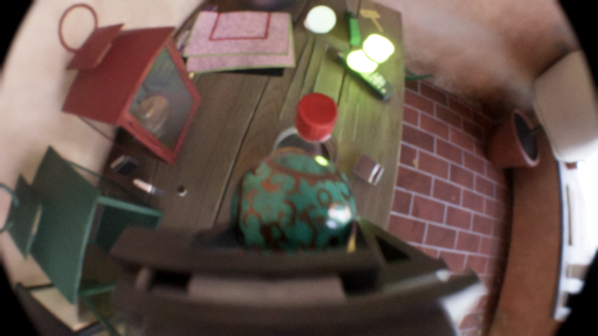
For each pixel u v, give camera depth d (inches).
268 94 18.10
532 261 34.24
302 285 2.07
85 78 7.42
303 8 22.23
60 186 6.30
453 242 45.47
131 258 2.13
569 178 30.78
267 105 17.81
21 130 6.00
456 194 49.02
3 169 5.07
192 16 20.95
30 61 5.34
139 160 15.74
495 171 52.36
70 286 5.53
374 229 4.10
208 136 16.74
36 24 4.76
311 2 22.33
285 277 2.17
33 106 6.53
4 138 4.92
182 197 15.31
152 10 14.33
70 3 6.19
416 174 49.52
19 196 4.34
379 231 4.02
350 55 18.77
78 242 6.26
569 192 28.37
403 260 3.46
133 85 8.60
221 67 18.40
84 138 12.26
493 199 49.73
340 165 16.89
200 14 19.14
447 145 52.68
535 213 38.78
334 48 20.18
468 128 55.31
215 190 15.68
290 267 2.18
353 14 20.03
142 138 10.88
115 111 8.03
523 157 37.65
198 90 17.81
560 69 20.71
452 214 47.46
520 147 37.66
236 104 17.65
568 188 28.83
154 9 14.51
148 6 13.54
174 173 15.74
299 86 18.54
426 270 2.96
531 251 35.98
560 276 22.84
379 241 3.92
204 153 16.35
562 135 22.99
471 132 55.05
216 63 18.50
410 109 54.50
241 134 16.97
